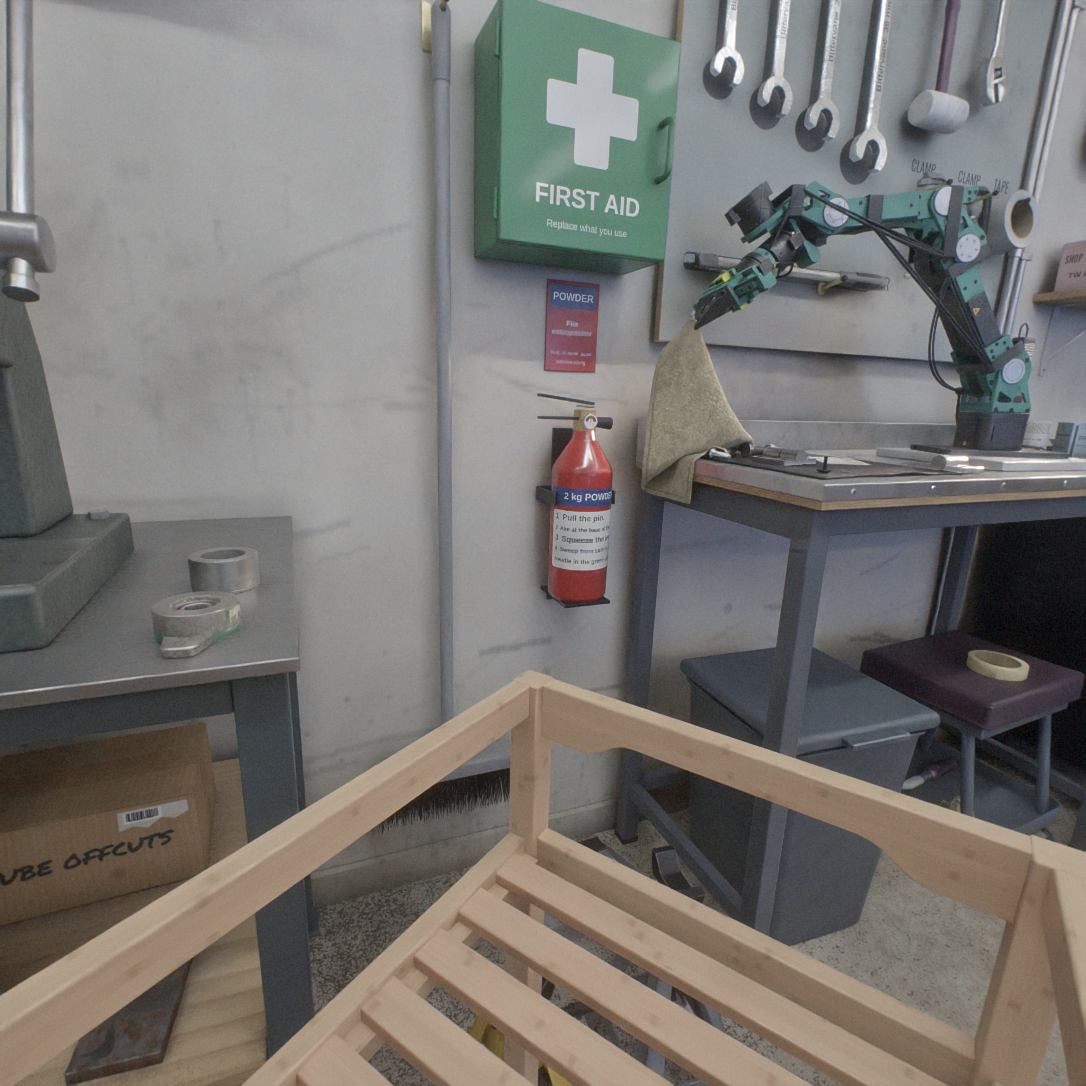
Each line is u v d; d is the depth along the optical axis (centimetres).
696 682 116.0
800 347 122.9
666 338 111.1
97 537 59.5
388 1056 89.9
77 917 69.8
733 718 107.2
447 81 86.8
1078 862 26.9
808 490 78.2
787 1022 32.3
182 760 79.8
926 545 157.1
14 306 56.5
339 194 89.2
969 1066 30.6
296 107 84.8
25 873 68.0
